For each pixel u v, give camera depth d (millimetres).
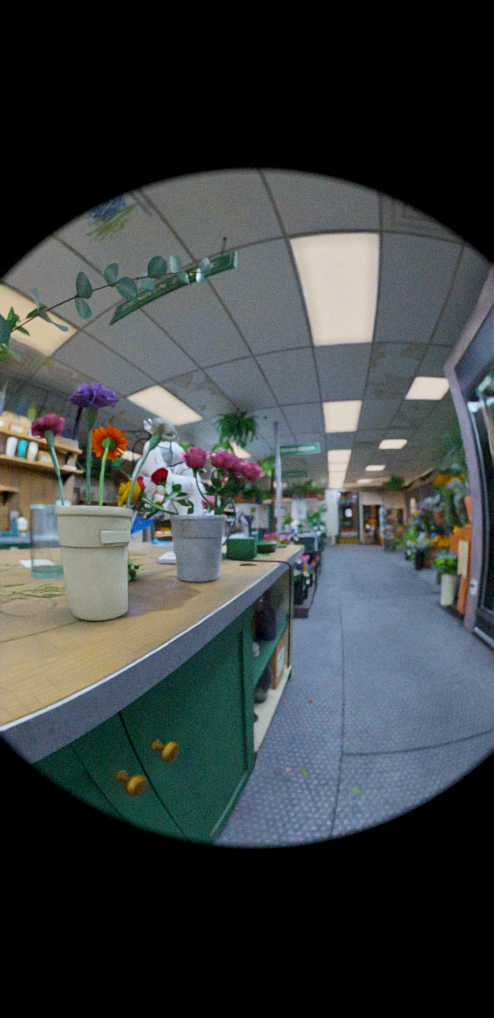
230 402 3188
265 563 772
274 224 723
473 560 1492
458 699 706
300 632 2029
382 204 422
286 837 230
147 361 2087
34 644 151
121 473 6092
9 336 87
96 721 113
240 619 508
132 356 1956
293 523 4257
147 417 3457
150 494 1056
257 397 3061
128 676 160
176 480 769
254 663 803
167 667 213
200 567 508
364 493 10700
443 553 2693
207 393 2905
